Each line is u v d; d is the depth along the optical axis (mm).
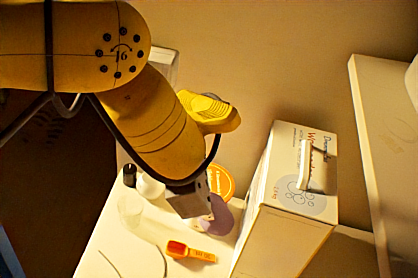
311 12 562
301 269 630
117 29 259
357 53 582
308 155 589
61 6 250
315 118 687
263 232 598
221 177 773
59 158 2108
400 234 347
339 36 573
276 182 575
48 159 2101
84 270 748
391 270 322
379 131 444
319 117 683
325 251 782
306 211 538
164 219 833
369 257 774
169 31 658
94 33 256
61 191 1947
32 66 255
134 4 643
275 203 547
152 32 670
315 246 575
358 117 478
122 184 901
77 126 2293
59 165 2071
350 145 703
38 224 1807
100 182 1991
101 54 261
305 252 594
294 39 598
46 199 1910
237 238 781
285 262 632
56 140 2207
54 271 1642
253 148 784
